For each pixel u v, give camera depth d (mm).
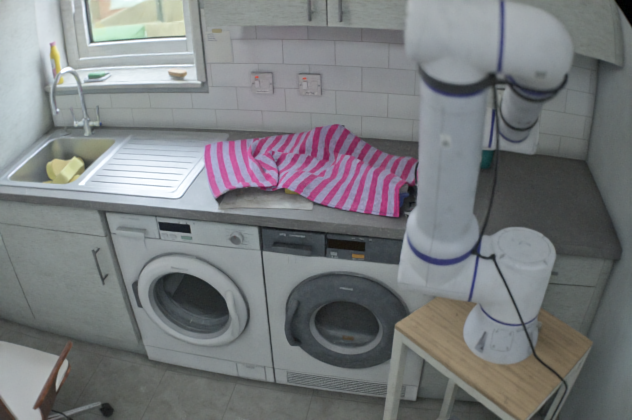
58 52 2240
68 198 1847
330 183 1795
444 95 817
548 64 703
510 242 1151
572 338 1255
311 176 1810
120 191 1858
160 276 2009
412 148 2027
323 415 2119
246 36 1996
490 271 1132
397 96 1995
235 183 1845
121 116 2329
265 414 2136
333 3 1544
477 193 1742
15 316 2572
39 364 1787
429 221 1065
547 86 774
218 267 1960
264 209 1718
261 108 2157
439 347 1284
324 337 2004
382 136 2103
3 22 1897
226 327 2074
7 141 2109
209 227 1849
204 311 2361
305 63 2007
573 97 1800
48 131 2395
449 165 926
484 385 1170
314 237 1769
